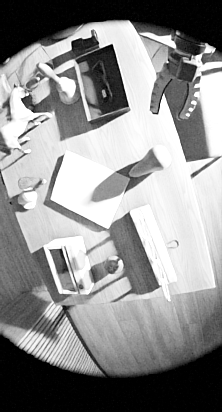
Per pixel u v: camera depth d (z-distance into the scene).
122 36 0.403
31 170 0.546
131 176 0.456
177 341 1.382
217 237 1.147
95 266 0.552
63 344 1.309
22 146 0.539
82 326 1.613
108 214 0.497
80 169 0.493
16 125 0.405
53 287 0.617
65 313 1.567
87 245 0.545
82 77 0.448
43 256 0.599
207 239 1.167
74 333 1.503
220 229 1.133
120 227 0.506
